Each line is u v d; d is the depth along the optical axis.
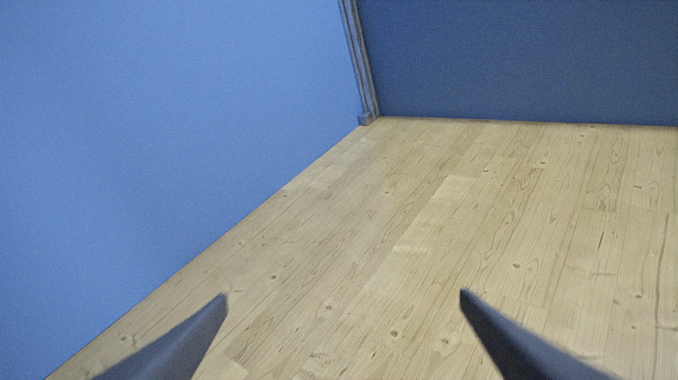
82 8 0.456
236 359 0.431
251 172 0.691
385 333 0.412
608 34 0.589
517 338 0.111
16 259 0.439
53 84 0.444
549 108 0.702
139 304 0.557
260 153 0.702
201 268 0.595
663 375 0.313
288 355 0.419
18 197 0.433
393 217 0.584
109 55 0.485
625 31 0.575
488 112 0.778
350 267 0.513
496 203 0.552
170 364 0.106
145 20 0.514
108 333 0.521
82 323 0.504
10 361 0.448
